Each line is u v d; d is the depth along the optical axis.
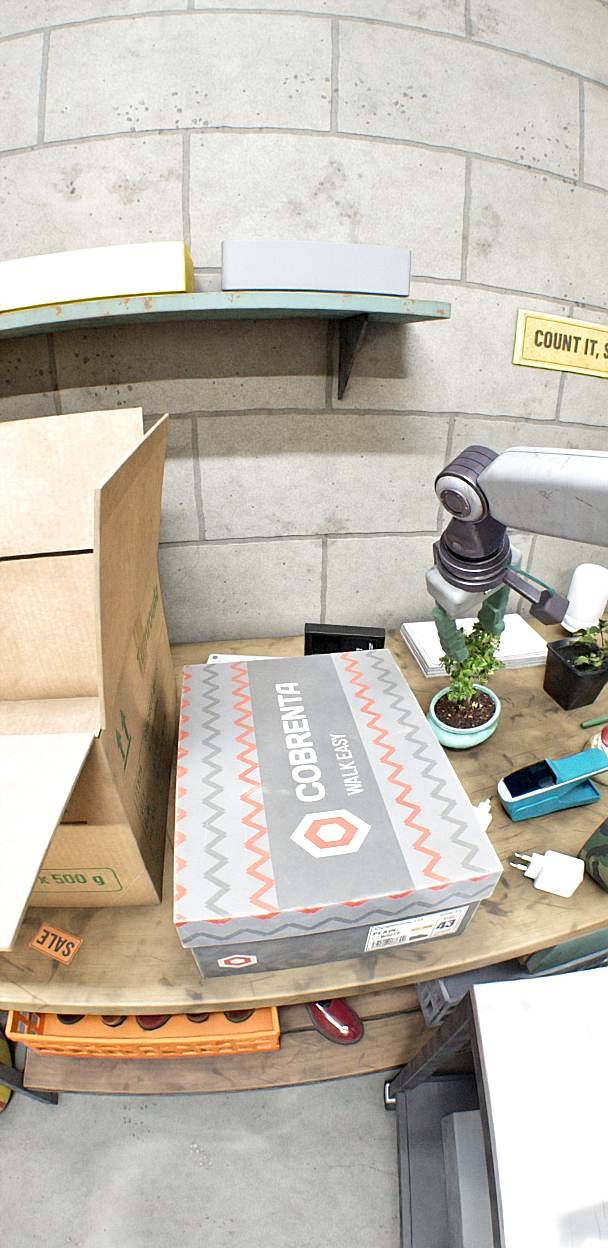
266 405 0.707
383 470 0.786
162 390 0.671
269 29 0.410
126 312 0.472
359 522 0.827
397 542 0.857
